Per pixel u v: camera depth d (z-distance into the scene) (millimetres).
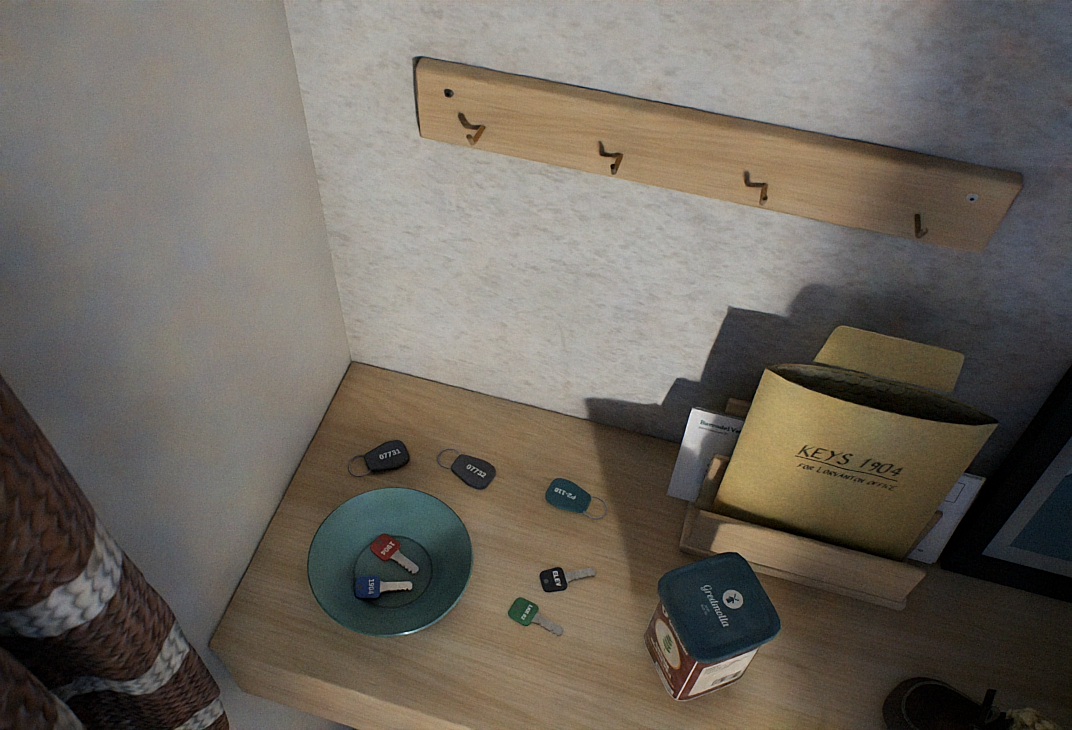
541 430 923
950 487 716
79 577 391
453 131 668
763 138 598
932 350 649
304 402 873
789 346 764
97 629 426
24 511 346
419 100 655
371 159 736
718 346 790
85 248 500
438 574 819
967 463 692
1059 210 594
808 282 704
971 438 666
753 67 578
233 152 627
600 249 740
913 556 830
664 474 895
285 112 686
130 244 539
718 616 695
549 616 811
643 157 637
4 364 462
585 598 821
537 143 654
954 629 808
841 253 672
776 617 693
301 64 681
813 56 560
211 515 738
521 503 875
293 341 811
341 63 669
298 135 717
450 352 911
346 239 822
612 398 893
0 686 322
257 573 832
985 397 745
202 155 591
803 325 741
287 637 798
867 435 682
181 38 537
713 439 815
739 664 732
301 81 694
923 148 587
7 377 466
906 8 522
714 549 830
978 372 725
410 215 774
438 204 754
